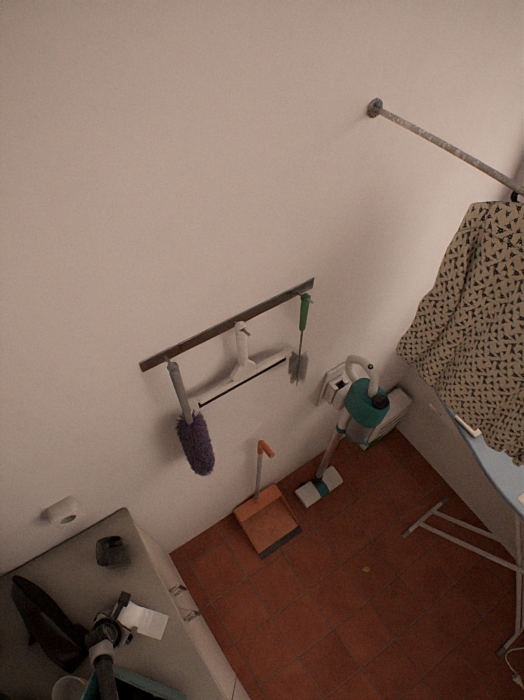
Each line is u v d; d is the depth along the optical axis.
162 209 0.527
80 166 0.424
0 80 0.321
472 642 1.633
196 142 0.484
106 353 0.663
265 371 0.967
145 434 0.932
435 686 1.533
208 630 1.527
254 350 0.944
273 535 1.939
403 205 0.863
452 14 0.541
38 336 0.556
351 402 1.268
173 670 0.915
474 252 0.825
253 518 1.988
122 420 0.834
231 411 1.118
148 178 0.483
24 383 0.602
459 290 0.888
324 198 0.698
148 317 0.659
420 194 0.871
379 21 0.491
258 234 0.668
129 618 0.938
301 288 0.860
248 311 0.806
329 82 0.525
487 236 0.765
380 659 1.613
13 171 0.386
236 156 0.533
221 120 0.481
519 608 1.537
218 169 0.532
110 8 0.328
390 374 1.845
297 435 1.677
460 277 0.866
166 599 1.016
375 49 0.523
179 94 0.428
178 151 0.480
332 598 1.771
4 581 1.023
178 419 0.972
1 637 0.936
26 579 1.010
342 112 0.578
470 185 0.977
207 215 0.578
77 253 0.500
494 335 0.854
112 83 0.380
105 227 0.498
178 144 0.473
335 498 2.051
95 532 1.115
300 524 1.974
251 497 2.009
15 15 0.288
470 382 0.981
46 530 0.993
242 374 0.902
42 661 0.910
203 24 0.384
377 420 1.235
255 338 0.907
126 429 0.868
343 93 0.552
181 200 0.534
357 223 0.812
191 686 0.895
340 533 1.948
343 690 1.544
